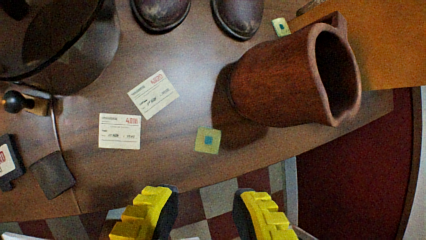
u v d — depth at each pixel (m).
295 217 1.451
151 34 0.251
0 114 0.156
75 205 0.210
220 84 0.296
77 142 0.214
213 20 0.288
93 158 0.224
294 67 0.154
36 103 0.174
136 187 0.249
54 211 0.194
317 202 1.203
